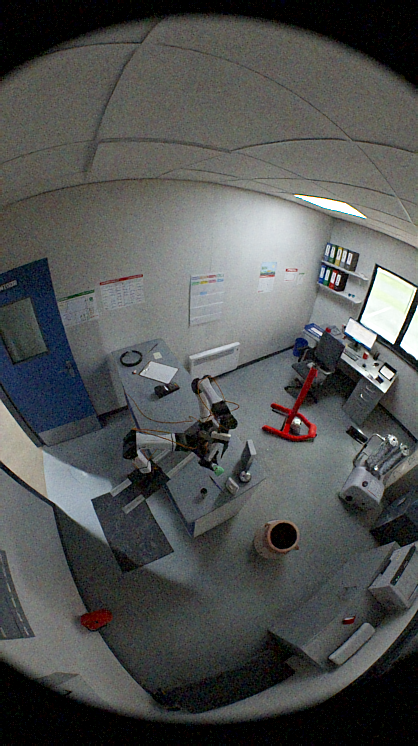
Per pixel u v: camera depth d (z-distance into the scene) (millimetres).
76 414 2193
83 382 2231
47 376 1759
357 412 2644
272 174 1002
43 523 1255
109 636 715
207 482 1225
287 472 2195
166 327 2414
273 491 2026
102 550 1432
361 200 914
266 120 321
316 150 446
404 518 1089
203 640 811
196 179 1486
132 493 1946
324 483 2049
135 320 2162
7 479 1064
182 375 1963
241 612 1047
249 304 2858
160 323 2343
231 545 1592
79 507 1728
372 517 1605
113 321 2036
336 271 2803
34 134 213
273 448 2448
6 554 579
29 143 248
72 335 1872
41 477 1881
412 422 2359
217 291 2467
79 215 1287
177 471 1260
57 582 852
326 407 2962
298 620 764
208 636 848
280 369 3612
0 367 1413
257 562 1445
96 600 1007
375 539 1382
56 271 1458
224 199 1794
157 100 236
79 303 1739
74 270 1546
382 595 491
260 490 2041
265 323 3267
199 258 2103
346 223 2490
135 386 1826
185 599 1159
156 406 1672
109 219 1442
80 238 1412
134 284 1927
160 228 1716
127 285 1896
